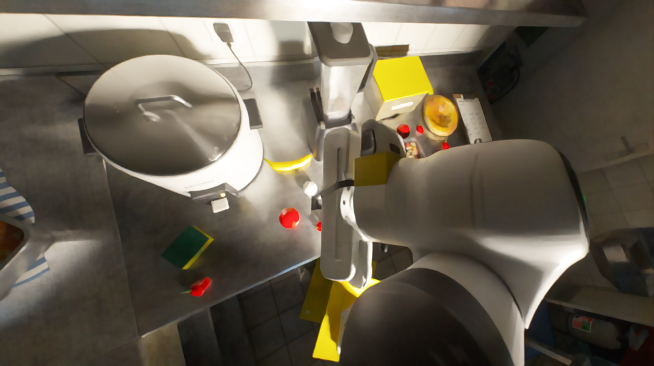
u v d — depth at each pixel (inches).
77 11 9.14
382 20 15.63
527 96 72.40
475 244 5.22
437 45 38.15
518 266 5.07
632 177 61.07
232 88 20.09
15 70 18.59
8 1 8.18
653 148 50.83
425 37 35.05
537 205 4.15
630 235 60.30
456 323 3.09
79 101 22.38
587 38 55.54
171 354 23.78
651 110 49.48
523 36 74.34
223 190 21.15
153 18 19.05
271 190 27.18
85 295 19.52
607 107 55.84
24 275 18.46
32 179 19.94
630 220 63.89
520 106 75.37
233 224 24.88
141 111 16.55
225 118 19.04
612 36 51.61
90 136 15.65
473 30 38.27
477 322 3.35
